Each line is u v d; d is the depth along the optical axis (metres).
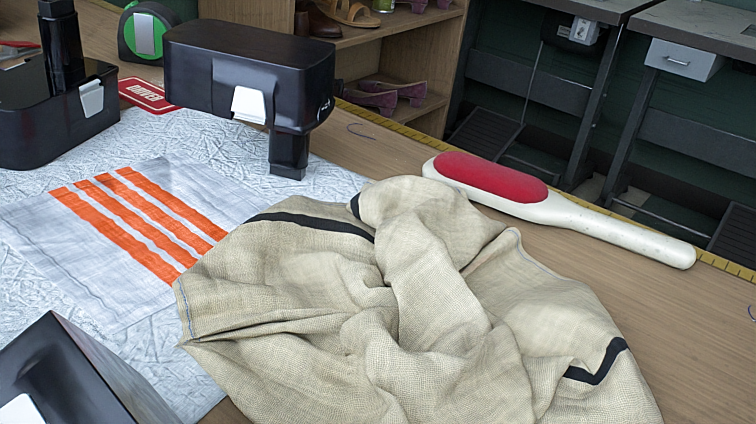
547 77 2.454
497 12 2.754
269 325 0.378
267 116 0.498
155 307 0.404
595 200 2.526
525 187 0.546
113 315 0.394
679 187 2.553
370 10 1.845
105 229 0.466
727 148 2.161
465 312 0.404
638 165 2.621
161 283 0.424
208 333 0.376
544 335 0.413
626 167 2.654
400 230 0.436
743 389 0.406
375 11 1.842
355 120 0.687
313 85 0.493
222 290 0.395
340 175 0.578
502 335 0.392
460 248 0.469
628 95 2.547
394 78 2.265
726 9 2.166
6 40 0.764
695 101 2.406
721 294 0.492
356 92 2.063
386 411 0.331
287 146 0.538
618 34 2.169
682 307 0.472
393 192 0.511
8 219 0.463
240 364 0.365
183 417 0.337
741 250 2.105
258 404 0.334
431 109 2.098
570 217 0.537
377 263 0.442
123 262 0.437
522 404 0.357
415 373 0.342
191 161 0.567
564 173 2.698
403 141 0.657
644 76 2.167
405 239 0.429
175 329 0.391
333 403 0.354
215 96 0.503
